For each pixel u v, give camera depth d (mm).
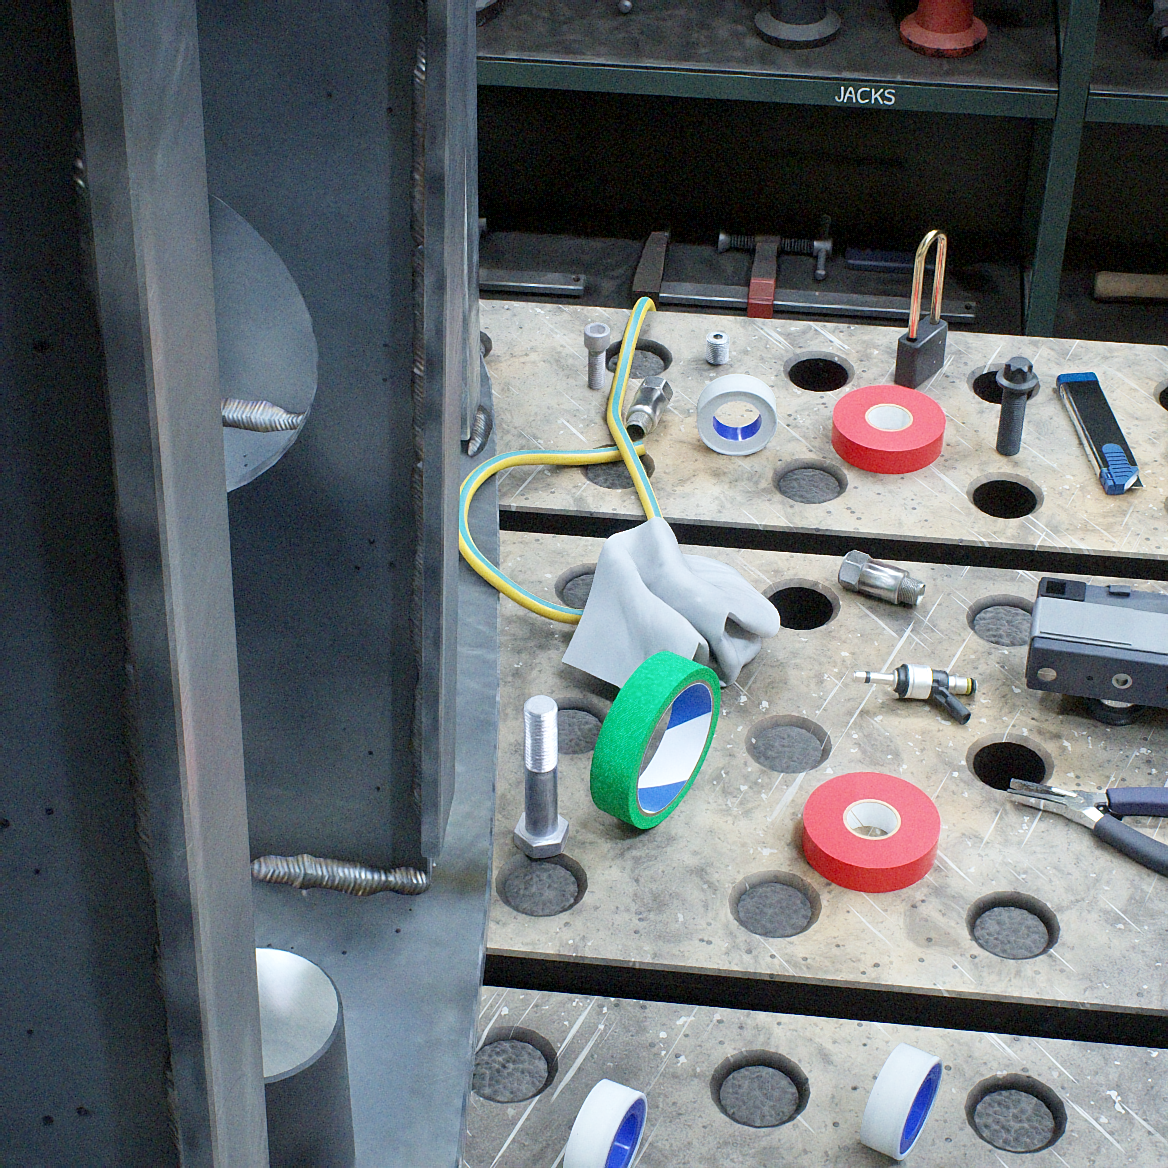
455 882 1334
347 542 1192
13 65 466
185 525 525
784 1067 1274
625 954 1329
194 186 501
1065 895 1362
